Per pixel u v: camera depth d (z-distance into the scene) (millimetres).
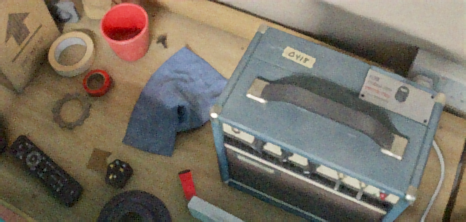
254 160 787
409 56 958
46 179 952
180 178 901
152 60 1099
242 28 1086
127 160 989
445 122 1002
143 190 958
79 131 1023
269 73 720
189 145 1000
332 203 798
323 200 805
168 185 962
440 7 808
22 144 990
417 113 686
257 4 1052
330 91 703
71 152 1001
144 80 1075
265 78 717
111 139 1012
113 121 1031
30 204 949
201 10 1099
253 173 849
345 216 823
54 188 942
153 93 1048
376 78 715
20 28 983
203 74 1074
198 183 962
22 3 956
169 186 960
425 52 916
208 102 1038
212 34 1126
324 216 873
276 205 913
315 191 787
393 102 696
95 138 1014
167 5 1145
